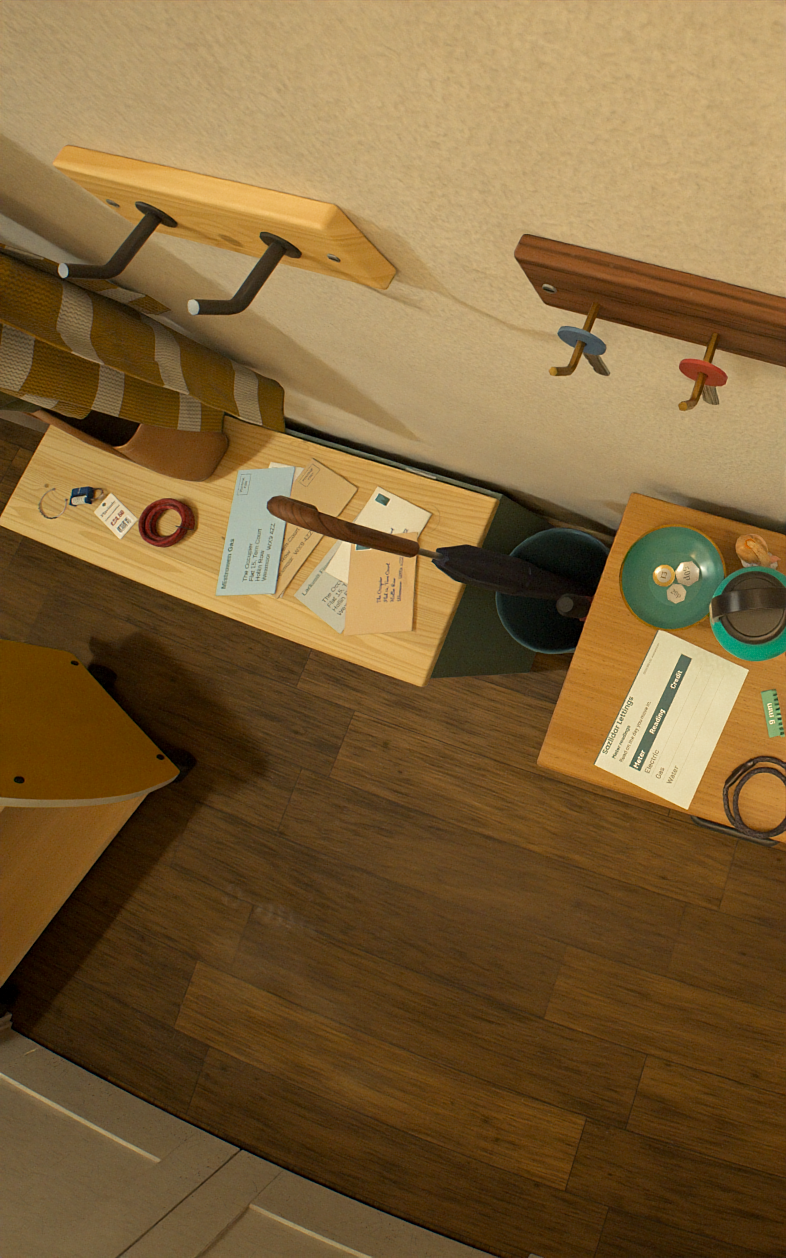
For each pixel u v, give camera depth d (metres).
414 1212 1.092
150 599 1.426
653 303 0.288
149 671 1.379
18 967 1.182
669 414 0.478
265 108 0.244
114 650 1.389
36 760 1.018
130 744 1.220
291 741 1.347
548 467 0.825
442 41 0.189
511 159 0.237
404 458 1.160
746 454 0.521
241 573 0.995
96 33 0.222
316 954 1.226
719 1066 1.191
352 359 0.586
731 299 0.275
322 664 1.397
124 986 1.186
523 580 0.999
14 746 1.007
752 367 0.357
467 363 0.497
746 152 0.202
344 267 0.339
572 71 0.188
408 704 1.378
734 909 1.277
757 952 1.254
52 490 1.034
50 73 0.256
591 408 0.519
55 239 0.490
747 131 0.194
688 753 0.627
